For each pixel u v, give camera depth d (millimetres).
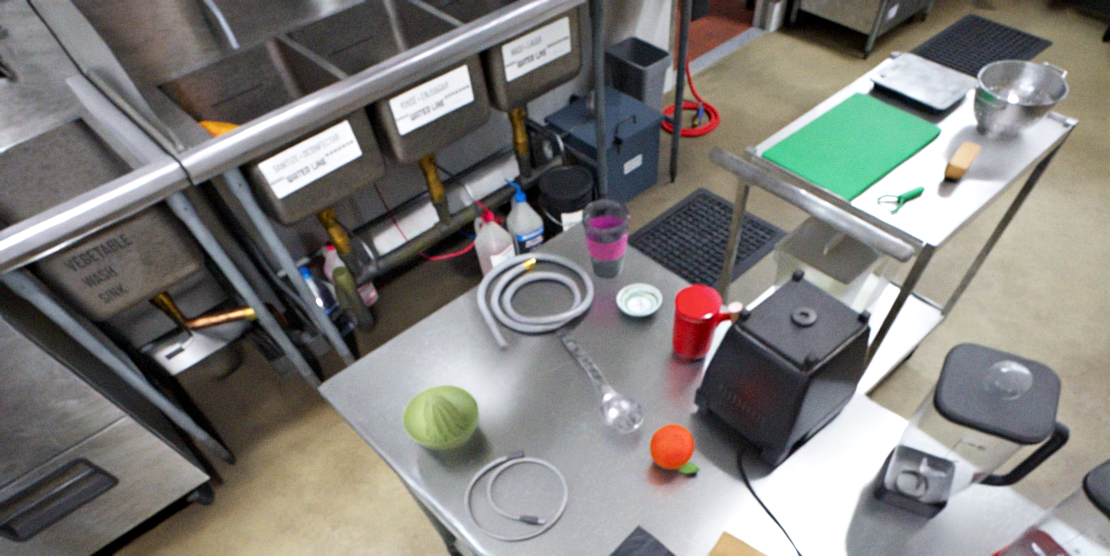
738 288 2465
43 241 1290
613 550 893
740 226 1676
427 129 1813
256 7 1743
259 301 1783
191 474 1829
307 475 2078
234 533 1975
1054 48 3310
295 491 2048
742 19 3575
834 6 3273
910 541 886
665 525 911
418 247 2286
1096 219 2608
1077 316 2335
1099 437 2059
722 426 997
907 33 3438
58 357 1417
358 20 1923
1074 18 3465
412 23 1957
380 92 1608
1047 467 2007
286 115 1453
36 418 1425
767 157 1462
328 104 1499
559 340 1103
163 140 1410
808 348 801
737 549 883
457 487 954
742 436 986
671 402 1025
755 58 3352
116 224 1431
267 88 1869
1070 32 3389
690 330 988
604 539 902
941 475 793
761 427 900
